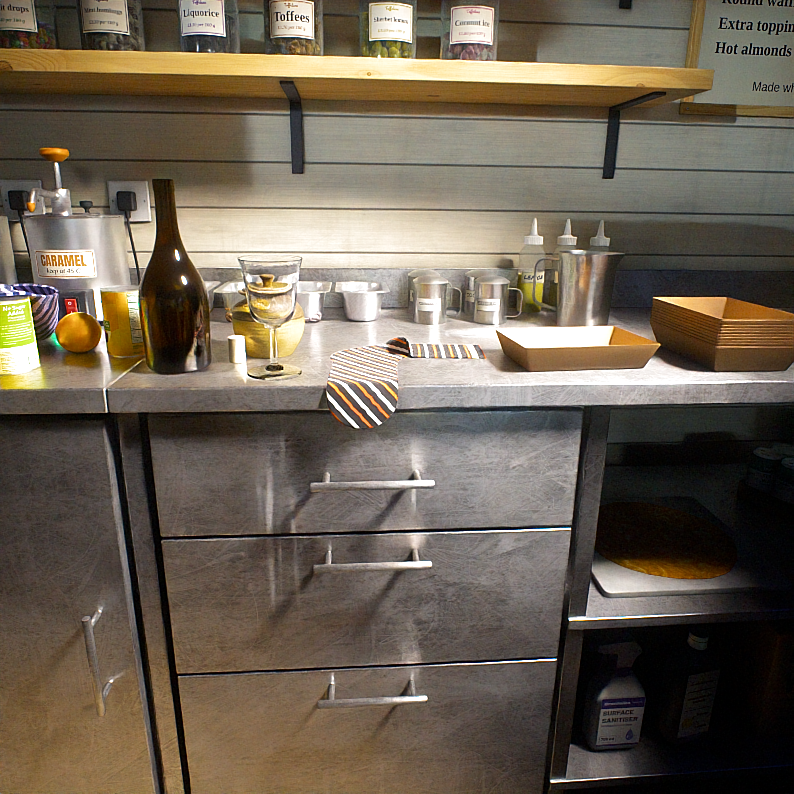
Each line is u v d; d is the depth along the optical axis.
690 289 1.467
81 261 1.120
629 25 1.303
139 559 0.900
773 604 1.028
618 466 1.567
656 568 1.102
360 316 1.239
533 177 1.379
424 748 1.038
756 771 1.118
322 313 1.345
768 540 1.226
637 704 1.113
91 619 0.884
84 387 0.800
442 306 1.230
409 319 1.289
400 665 0.989
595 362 0.904
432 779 1.060
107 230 1.141
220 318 1.276
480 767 1.061
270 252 1.383
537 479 0.906
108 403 0.804
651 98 1.188
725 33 1.310
